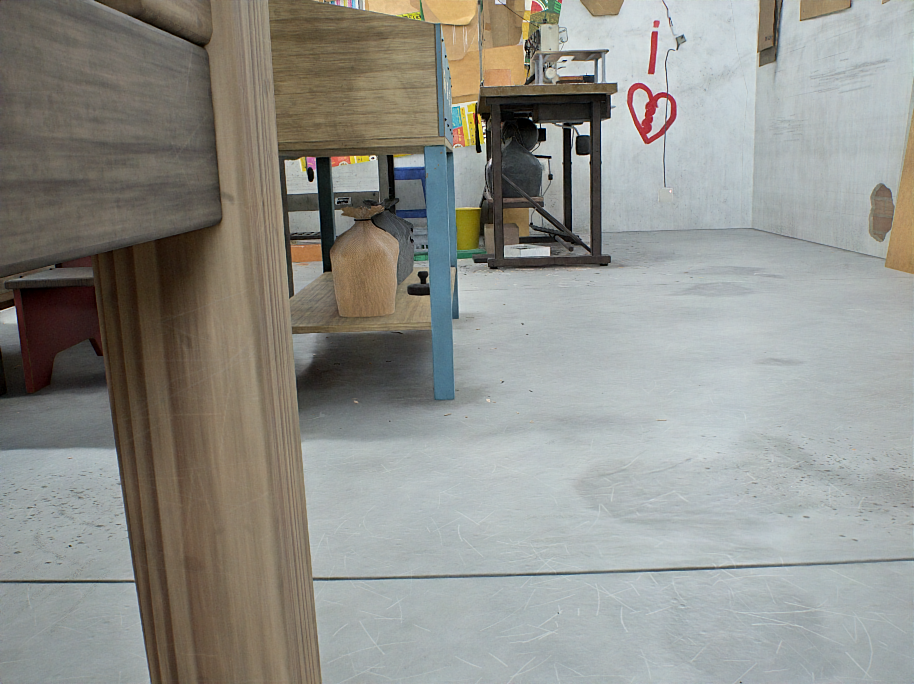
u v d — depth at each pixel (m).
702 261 3.519
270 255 0.235
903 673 0.685
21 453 1.338
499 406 1.515
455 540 0.978
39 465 1.278
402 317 1.598
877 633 0.746
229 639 0.238
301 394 1.644
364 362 1.897
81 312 1.951
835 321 2.168
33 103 0.117
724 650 0.734
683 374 1.691
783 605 0.804
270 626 0.237
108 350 0.219
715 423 1.372
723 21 4.845
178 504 0.229
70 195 0.128
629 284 2.937
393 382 1.711
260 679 0.240
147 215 0.160
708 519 1.007
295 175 5.077
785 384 1.588
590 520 1.019
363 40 1.429
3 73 0.109
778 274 3.063
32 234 0.116
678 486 1.114
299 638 0.255
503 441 1.323
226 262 0.214
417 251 4.110
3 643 0.779
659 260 3.602
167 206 0.171
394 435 1.372
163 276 0.215
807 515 1.005
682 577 0.869
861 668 0.696
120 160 0.148
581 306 2.526
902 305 2.362
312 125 1.462
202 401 0.222
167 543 0.231
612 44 4.884
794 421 1.365
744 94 4.935
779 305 2.428
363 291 1.599
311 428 1.424
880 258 3.439
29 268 0.116
